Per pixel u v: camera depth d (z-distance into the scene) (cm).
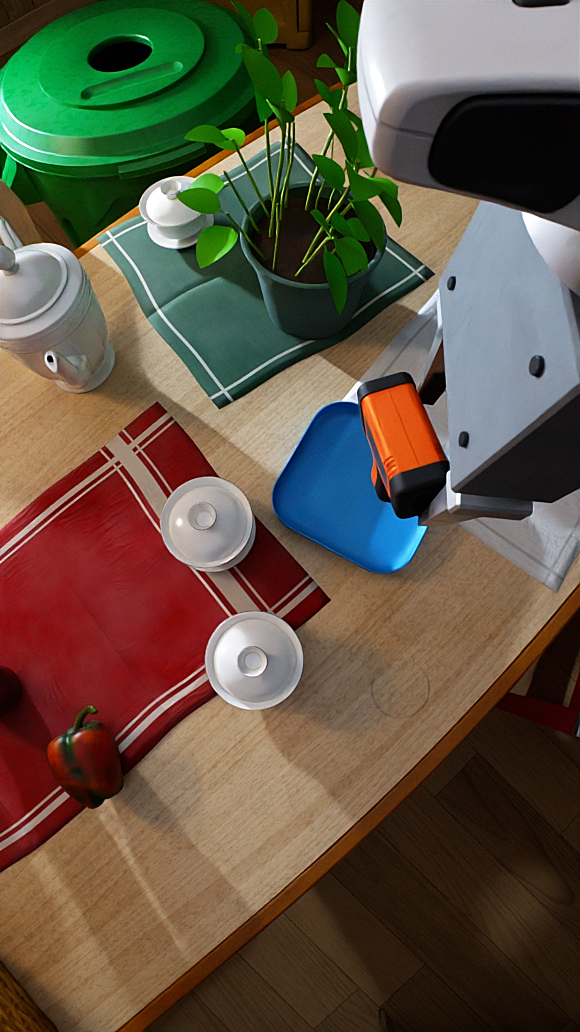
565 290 12.4
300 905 111.8
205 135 46.4
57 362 45.4
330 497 59.8
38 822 51.0
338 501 59.6
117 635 56.3
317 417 60.8
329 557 58.2
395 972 106.9
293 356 64.6
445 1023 103.2
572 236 11.2
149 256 69.2
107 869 49.8
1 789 51.9
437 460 26.7
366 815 51.2
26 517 59.9
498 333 16.2
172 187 63.1
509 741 120.9
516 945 107.7
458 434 19.3
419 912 110.7
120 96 79.2
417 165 8.6
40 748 53.1
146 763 52.8
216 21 86.2
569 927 108.2
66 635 56.3
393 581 57.4
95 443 62.2
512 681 54.4
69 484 60.8
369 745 53.0
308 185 55.3
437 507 24.5
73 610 57.0
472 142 7.9
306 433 59.6
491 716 122.6
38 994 46.2
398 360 64.3
